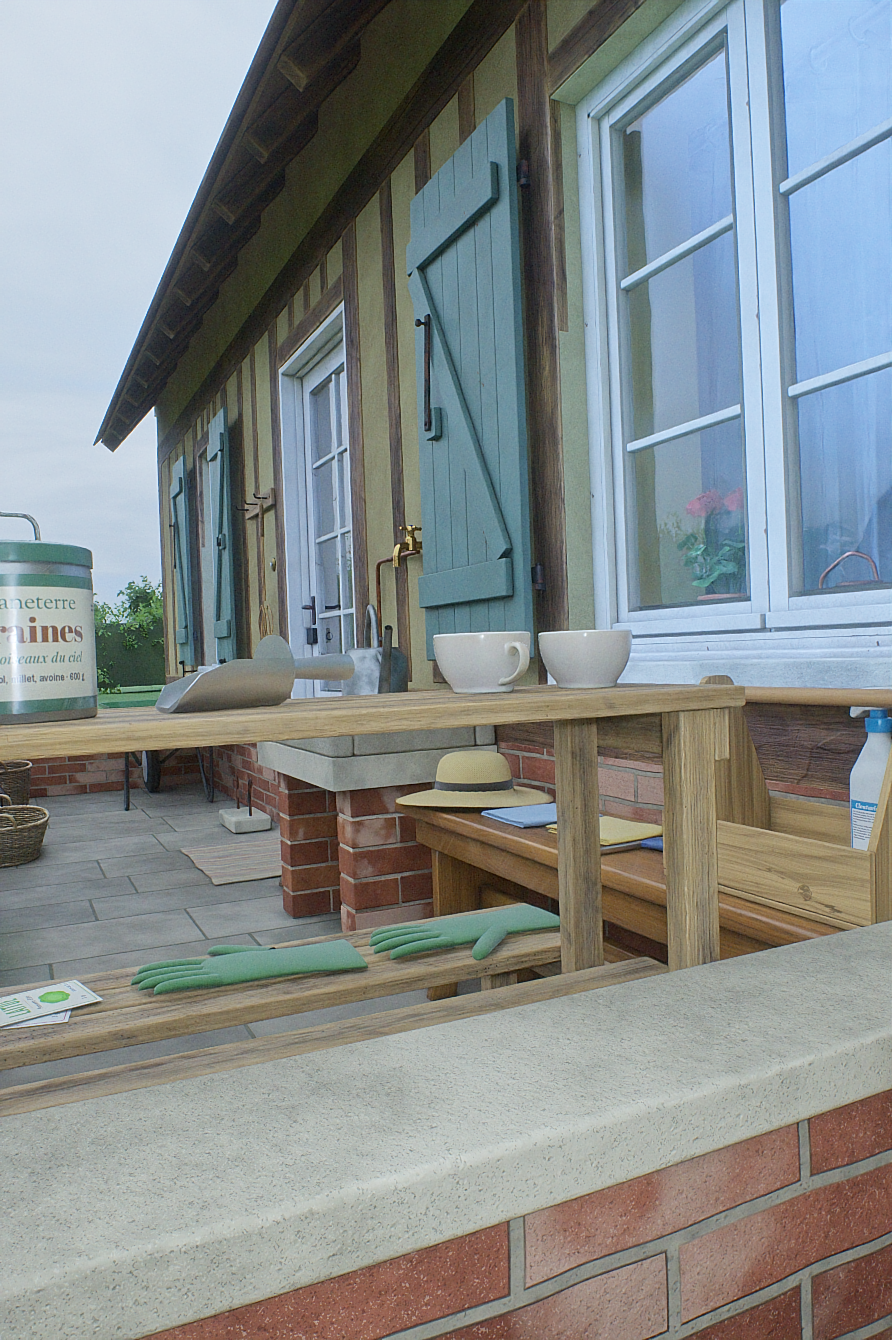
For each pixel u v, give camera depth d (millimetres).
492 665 872
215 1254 470
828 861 1129
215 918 2897
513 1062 654
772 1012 723
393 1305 528
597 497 2158
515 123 2281
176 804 5264
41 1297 435
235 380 4989
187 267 4199
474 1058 663
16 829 3717
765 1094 629
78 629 700
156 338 5127
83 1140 562
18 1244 459
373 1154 538
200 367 5805
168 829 4480
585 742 1030
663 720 871
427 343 2507
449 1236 528
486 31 2378
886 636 1465
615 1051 665
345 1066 657
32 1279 435
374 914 2363
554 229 2143
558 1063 649
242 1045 819
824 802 1497
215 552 5090
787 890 1191
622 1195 597
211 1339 484
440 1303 541
